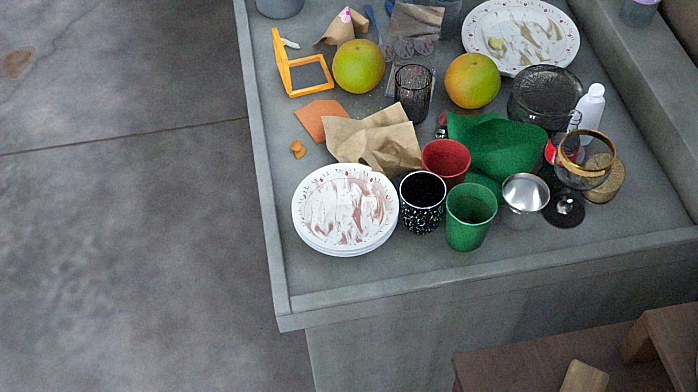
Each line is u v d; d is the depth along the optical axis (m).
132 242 2.070
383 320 1.127
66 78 2.483
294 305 1.039
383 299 1.064
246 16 1.431
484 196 1.073
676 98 1.167
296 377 1.814
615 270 1.137
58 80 2.478
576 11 1.413
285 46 1.394
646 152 1.215
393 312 1.111
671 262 1.155
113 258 2.039
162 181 2.202
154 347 1.872
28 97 2.432
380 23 1.429
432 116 1.275
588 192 1.144
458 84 1.223
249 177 2.204
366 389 1.382
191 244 2.061
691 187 1.114
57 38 2.609
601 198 1.139
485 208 1.087
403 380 1.380
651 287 1.226
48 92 2.444
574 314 1.262
